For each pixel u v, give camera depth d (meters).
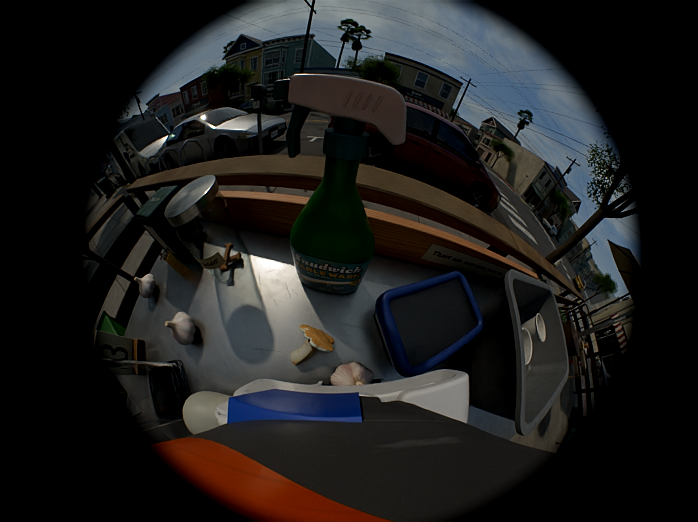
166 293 0.151
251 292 0.225
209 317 0.175
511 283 0.170
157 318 0.115
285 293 0.240
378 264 0.309
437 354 0.176
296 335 0.209
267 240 0.285
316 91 0.054
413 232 0.256
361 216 0.145
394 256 0.316
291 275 0.260
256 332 0.193
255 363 0.166
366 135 0.086
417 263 0.327
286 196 0.235
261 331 0.197
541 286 0.208
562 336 0.141
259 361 0.170
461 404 0.061
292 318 0.222
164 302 0.140
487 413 0.150
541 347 0.197
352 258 0.173
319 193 0.124
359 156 0.096
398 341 0.175
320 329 0.223
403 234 0.263
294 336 0.208
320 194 0.123
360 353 0.215
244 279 0.232
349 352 0.213
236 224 0.276
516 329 0.130
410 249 0.293
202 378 0.112
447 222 0.329
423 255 0.302
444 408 0.061
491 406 0.115
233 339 0.174
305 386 0.113
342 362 0.202
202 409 0.057
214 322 0.174
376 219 0.245
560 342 0.140
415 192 0.318
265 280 0.243
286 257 0.276
